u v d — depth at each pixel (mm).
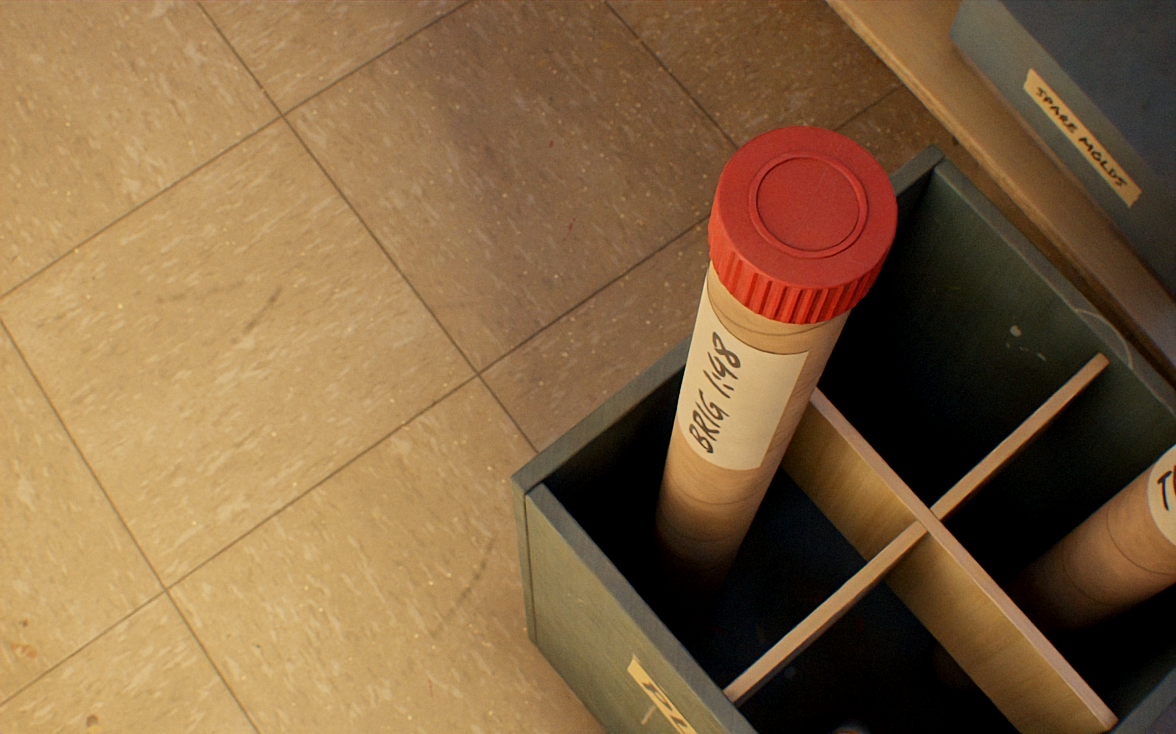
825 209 472
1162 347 992
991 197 1244
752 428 599
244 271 1208
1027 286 769
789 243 467
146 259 1211
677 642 679
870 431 1076
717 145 1258
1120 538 686
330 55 1288
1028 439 741
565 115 1267
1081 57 970
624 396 724
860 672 1055
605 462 773
